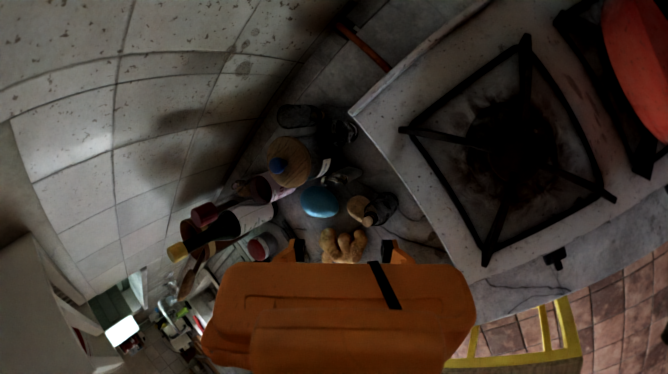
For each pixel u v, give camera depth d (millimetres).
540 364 320
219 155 498
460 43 169
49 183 199
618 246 163
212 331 170
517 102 166
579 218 167
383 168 385
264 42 263
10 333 161
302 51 325
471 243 280
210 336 167
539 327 984
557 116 141
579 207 158
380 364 65
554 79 121
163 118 284
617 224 156
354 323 71
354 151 401
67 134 173
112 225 412
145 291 987
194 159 444
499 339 1196
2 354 139
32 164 154
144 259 705
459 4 172
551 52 105
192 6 147
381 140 293
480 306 379
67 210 267
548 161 170
